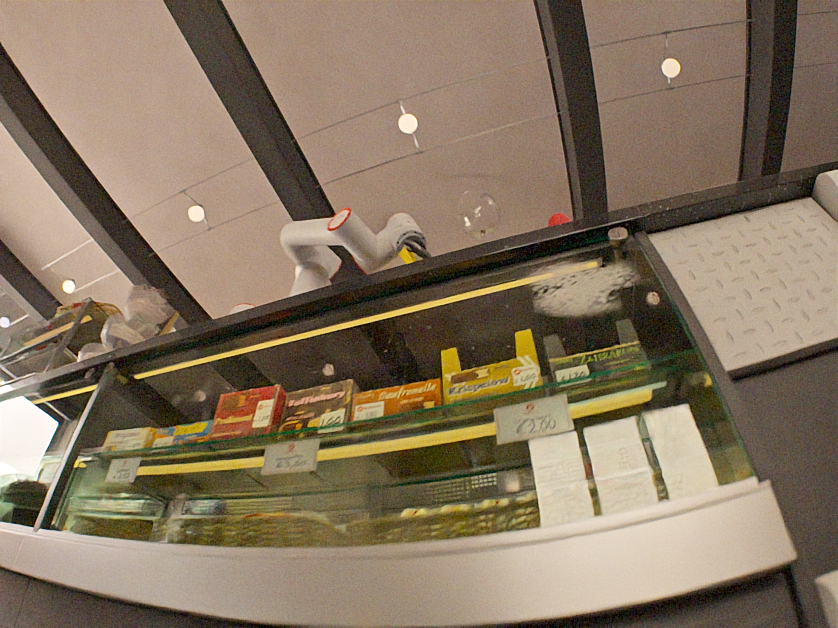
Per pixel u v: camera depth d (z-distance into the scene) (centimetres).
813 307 44.6
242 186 339.5
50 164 210.7
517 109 290.5
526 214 355.0
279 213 358.9
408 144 313.9
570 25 164.2
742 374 45.8
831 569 28.0
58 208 347.1
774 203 58.6
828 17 201.9
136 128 297.3
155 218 360.2
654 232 64.9
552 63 190.9
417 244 102.6
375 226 368.0
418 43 259.7
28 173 317.2
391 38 257.5
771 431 40.2
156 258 291.3
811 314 44.2
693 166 310.1
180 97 282.2
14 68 182.5
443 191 342.3
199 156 318.5
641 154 307.8
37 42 235.9
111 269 403.7
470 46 259.8
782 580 28.8
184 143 309.6
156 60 260.1
